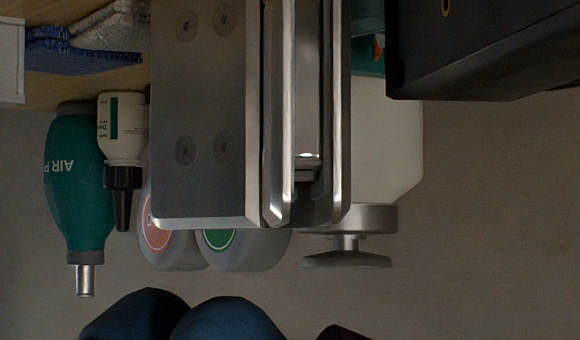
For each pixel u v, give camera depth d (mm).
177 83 403
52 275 1081
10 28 516
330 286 757
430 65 277
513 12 227
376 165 546
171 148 403
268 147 338
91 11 506
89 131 784
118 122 741
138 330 253
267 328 227
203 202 393
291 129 332
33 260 1115
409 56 293
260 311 230
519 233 630
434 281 681
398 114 555
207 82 394
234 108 386
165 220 404
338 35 326
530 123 627
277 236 634
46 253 1093
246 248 628
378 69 502
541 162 620
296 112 340
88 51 549
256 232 626
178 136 401
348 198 326
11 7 498
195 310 229
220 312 225
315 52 341
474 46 248
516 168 634
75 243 793
